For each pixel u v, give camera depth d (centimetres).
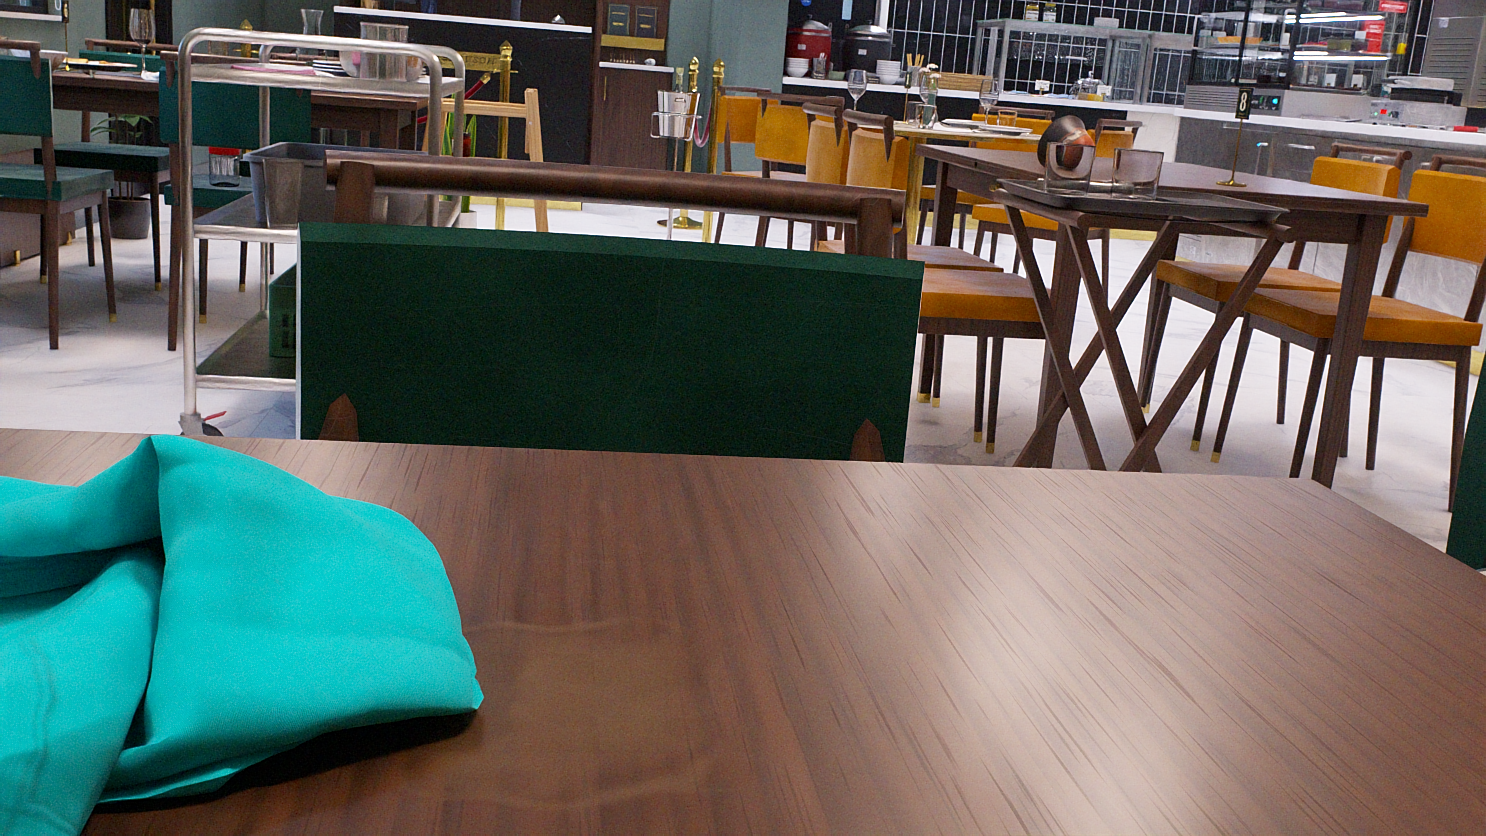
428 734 35.3
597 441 94.4
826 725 37.5
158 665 31.9
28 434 57.9
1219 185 317.1
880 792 34.2
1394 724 40.4
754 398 94.1
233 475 35.5
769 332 93.2
